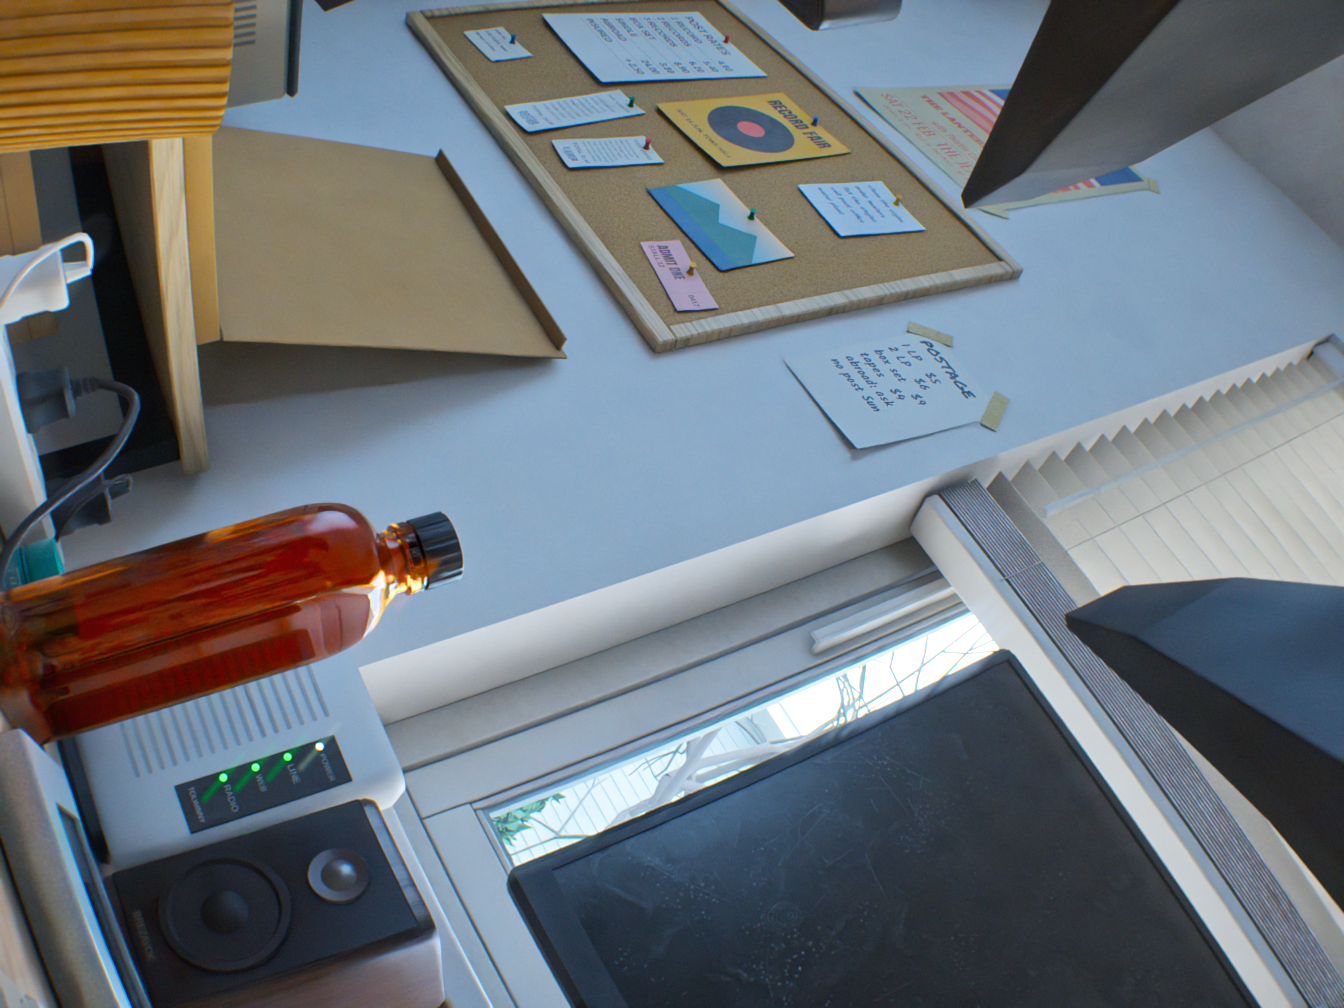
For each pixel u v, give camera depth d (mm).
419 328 929
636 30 1490
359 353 983
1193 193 1624
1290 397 1371
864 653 1029
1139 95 80
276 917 473
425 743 863
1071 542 1086
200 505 839
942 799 552
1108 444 1175
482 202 1167
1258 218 1642
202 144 652
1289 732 73
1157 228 1499
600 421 991
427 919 491
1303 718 73
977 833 543
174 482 848
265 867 490
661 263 1137
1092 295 1322
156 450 808
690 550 918
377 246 986
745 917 490
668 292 1108
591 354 1045
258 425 905
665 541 919
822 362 1106
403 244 1011
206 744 587
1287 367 1407
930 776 560
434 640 811
